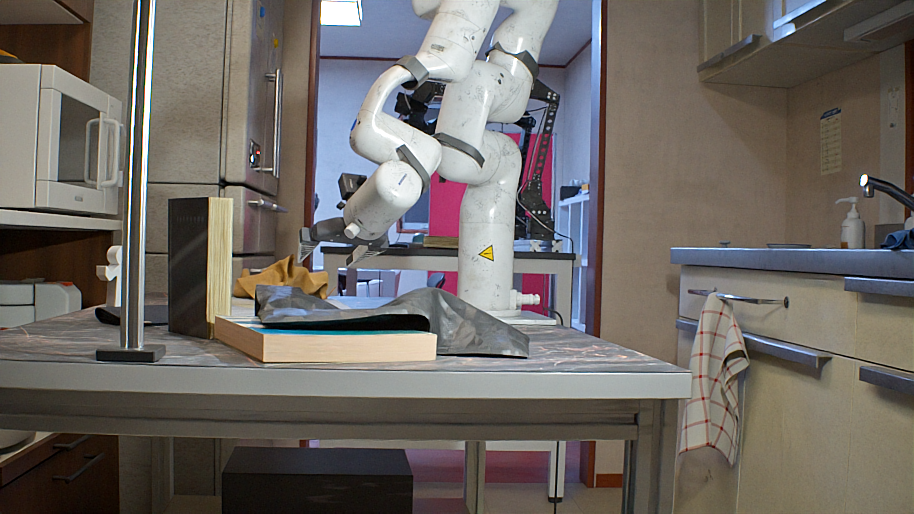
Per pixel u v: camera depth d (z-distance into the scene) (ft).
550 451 9.838
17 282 6.825
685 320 7.860
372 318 3.223
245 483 4.806
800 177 10.194
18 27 7.234
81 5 7.016
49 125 5.676
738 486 6.642
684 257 7.843
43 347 3.142
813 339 5.520
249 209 8.034
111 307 4.198
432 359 3.204
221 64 7.717
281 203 10.243
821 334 5.413
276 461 5.103
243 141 7.740
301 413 2.968
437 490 10.219
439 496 9.968
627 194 10.476
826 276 5.372
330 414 2.979
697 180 10.524
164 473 6.731
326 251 9.620
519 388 2.985
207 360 2.995
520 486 10.486
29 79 5.663
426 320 3.924
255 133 8.229
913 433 4.326
